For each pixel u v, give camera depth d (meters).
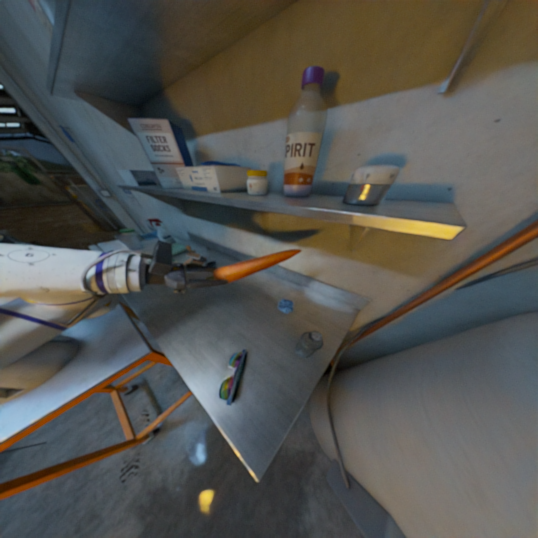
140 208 1.519
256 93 0.341
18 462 0.727
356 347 0.778
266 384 0.362
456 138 0.229
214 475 0.700
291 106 0.319
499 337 0.193
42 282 0.199
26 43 0.791
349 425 0.391
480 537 0.147
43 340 0.247
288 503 0.641
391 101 0.242
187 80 0.414
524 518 0.122
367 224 0.188
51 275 0.201
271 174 0.445
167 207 1.081
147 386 0.994
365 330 0.594
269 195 0.358
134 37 0.297
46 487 0.669
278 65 0.292
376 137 0.276
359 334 0.605
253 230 0.664
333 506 0.636
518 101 0.187
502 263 0.283
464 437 0.167
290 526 0.599
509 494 0.131
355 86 0.253
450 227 0.146
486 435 0.151
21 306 0.233
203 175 0.388
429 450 0.197
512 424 0.139
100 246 1.167
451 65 0.197
